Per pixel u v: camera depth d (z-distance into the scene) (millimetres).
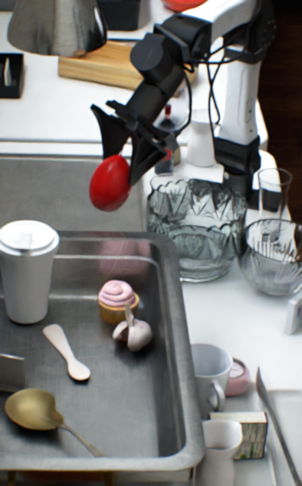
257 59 2266
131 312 1828
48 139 2672
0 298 1941
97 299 1953
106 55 3036
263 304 2161
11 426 1677
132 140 1998
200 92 2913
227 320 2114
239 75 2289
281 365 2011
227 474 1699
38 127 2710
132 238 1928
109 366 1806
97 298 1955
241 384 1922
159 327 1824
